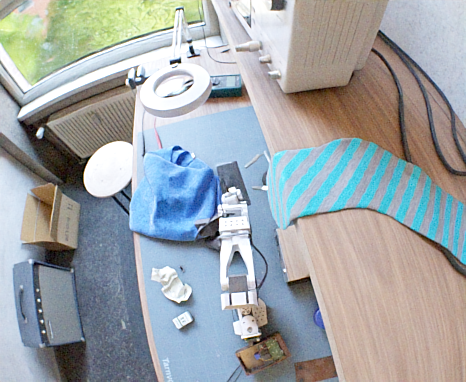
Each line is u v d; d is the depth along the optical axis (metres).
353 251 0.194
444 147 0.244
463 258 0.180
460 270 0.172
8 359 0.592
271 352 0.447
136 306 1.299
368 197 0.213
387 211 0.207
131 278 1.379
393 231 0.200
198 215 0.591
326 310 0.175
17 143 1.111
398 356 0.149
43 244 1.252
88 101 1.290
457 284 0.172
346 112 0.264
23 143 1.179
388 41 0.355
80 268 1.396
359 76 0.297
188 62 0.932
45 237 1.368
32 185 1.378
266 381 0.443
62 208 1.372
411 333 0.157
